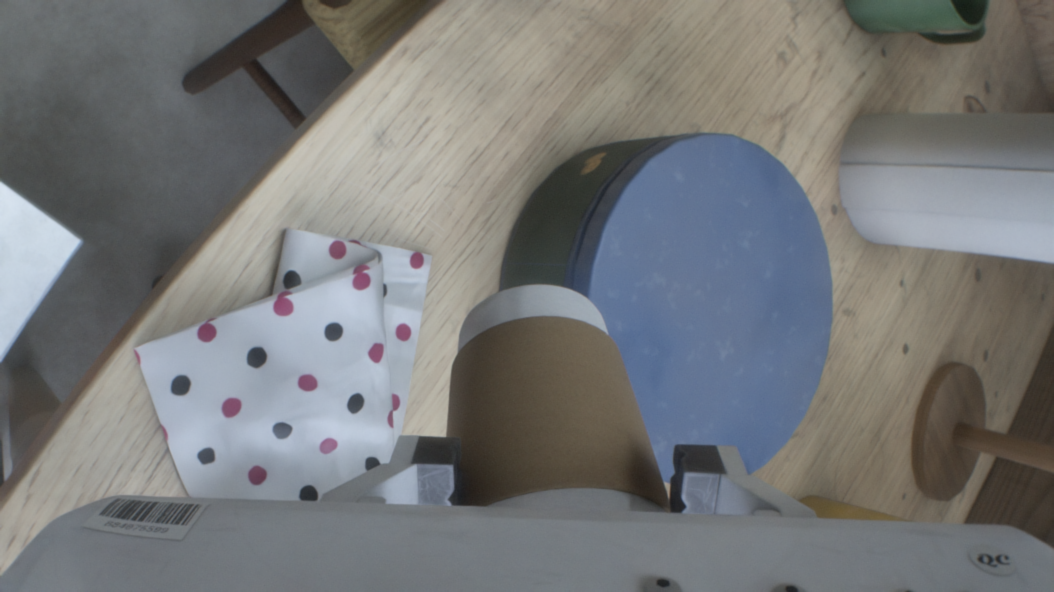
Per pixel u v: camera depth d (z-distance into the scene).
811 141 0.534
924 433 0.671
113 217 1.002
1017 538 0.142
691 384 0.427
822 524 0.149
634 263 0.389
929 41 0.582
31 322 0.987
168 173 1.020
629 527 0.150
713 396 0.437
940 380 0.670
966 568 0.135
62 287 0.995
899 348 0.642
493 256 0.438
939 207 0.492
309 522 0.154
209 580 0.140
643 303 0.398
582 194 0.400
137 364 0.364
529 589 0.136
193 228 1.058
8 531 0.354
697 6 0.458
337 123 0.378
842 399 0.616
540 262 0.412
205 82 0.933
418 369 0.434
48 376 1.016
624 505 0.199
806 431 0.602
